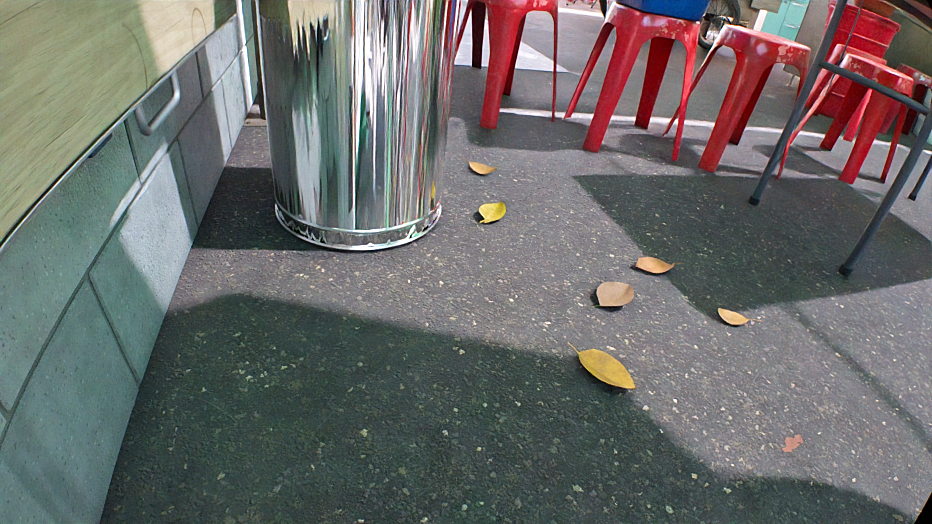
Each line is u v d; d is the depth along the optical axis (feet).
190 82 2.822
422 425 2.007
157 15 1.391
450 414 2.070
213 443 1.805
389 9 2.202
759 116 7.516
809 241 3.891
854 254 3.378
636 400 2.246
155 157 2.249
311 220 2.903
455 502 1.738
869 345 2.769
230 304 2.476
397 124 2.582
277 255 2.880
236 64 4.201
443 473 1.833
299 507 1.646
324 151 2.596
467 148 4.672
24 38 0.714
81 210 1.525
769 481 1.912
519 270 3.037
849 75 3.287
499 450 1.947
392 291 2.720
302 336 2.352
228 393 2.014
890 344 2.797
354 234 2.913
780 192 4.755
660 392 2.303
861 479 1.922
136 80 1.242
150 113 2.177
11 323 1.104
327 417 1.983
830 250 3.804
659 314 2.821
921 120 8.957
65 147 0.881
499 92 5.060
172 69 1.540
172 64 1.539
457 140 4.822
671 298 2.970
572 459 1.944
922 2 2.517
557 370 2.357
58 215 1.375
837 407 2.303
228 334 2.299
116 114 1.119
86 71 0.963
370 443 1.906
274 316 2.444
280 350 2.258
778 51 4.301
